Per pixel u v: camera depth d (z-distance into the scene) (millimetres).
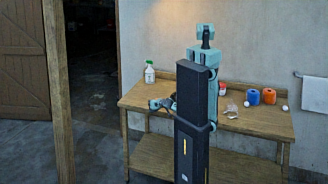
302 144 2484
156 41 2860
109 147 3054
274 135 1941
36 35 3377
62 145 1840
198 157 1650
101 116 3660
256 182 2314
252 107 2291
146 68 2956
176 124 1758
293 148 2519
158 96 2497
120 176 2643
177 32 2757
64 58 1796
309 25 2306
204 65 1662
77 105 3946
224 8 2545
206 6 2605
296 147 2508
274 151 2589
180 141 1746
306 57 2355
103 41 7019
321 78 2274
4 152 2999
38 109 3526
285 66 2430
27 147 3074
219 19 2579
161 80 2825
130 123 3151
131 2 2893
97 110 3807
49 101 3512
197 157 1651
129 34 2965
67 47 6575
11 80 3500
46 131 3356
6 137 3254
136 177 2628
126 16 2943
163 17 2786
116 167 2758
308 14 2295
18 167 2779
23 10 3341
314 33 2302
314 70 2348
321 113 2383
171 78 2820
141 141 2859
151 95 2517
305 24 2316
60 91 1774
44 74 3455
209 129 1670
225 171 2439
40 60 3428
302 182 2538
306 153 2484
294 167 2544
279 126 2027
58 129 1830
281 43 2411
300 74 2394
